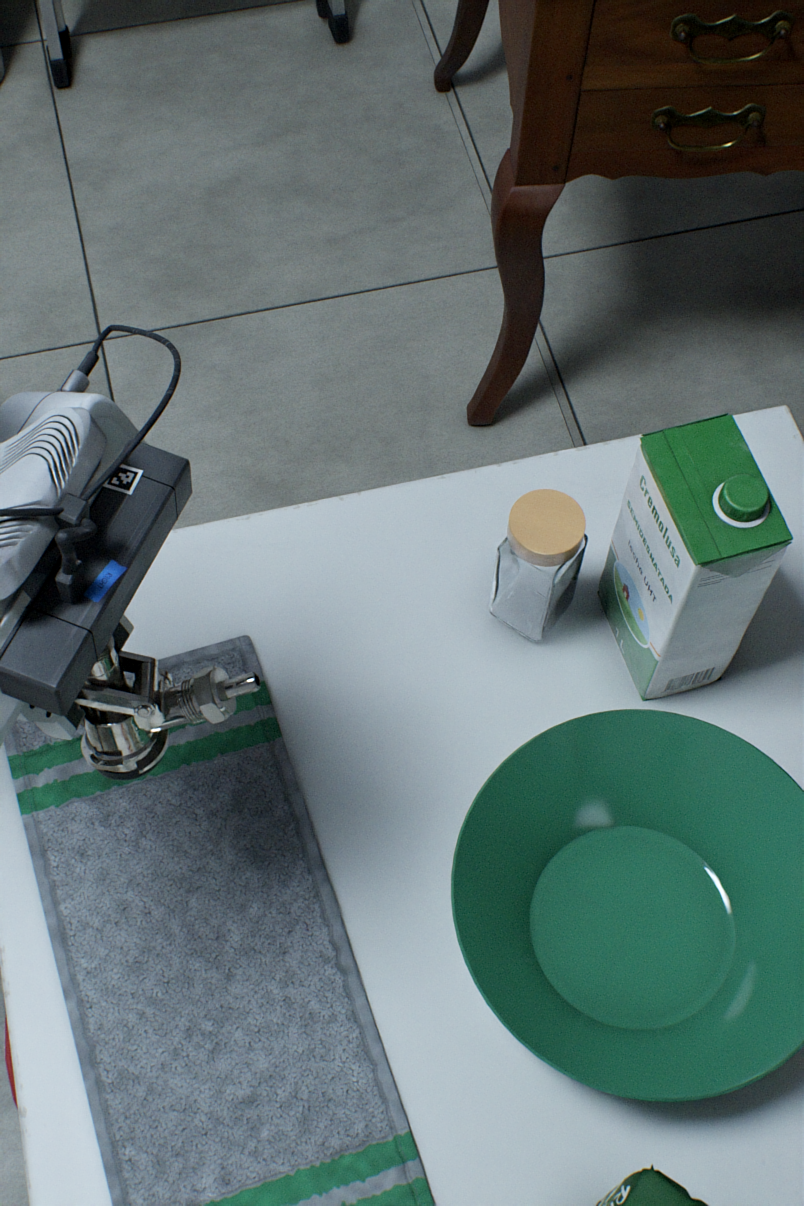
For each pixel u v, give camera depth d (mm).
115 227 2131
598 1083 795
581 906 912
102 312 2058
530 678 991
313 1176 836
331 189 2173
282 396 1996
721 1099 864
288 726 971
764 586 869
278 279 2092
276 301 2073
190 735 962
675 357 2040
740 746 891
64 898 910
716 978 893
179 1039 871
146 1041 870
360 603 1015
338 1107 854
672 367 2031
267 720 968
